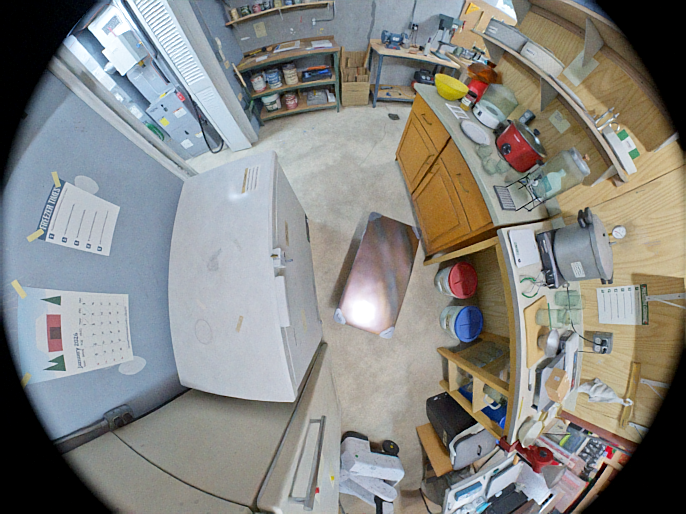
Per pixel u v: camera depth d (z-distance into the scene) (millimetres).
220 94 946
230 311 488
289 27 893
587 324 313
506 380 678
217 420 314
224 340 462
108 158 223
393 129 1801
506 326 939
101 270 231
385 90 1780
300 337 688
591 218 243
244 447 233
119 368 201
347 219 1491
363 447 835
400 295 1003
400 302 993
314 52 1016
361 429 1034
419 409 1077
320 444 300
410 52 1106
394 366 1194
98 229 224
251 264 529
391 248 1073
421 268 1392
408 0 614
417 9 704
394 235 1094
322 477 288
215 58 664
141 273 414
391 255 1062
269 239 554
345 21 914
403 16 821
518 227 534
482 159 617
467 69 1086
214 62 681
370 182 1588
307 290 1014
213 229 559
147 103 762
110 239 275
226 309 489
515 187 588
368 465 659
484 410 716
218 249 540
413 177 1292
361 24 957
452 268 1113
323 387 717
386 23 933
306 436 338
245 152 1714
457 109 723
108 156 221
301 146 1711
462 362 871
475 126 659
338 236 1454
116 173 275
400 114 1896
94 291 192
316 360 917
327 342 1246
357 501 707
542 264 494
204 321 474
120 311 281
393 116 1876
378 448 966
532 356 383
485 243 665
